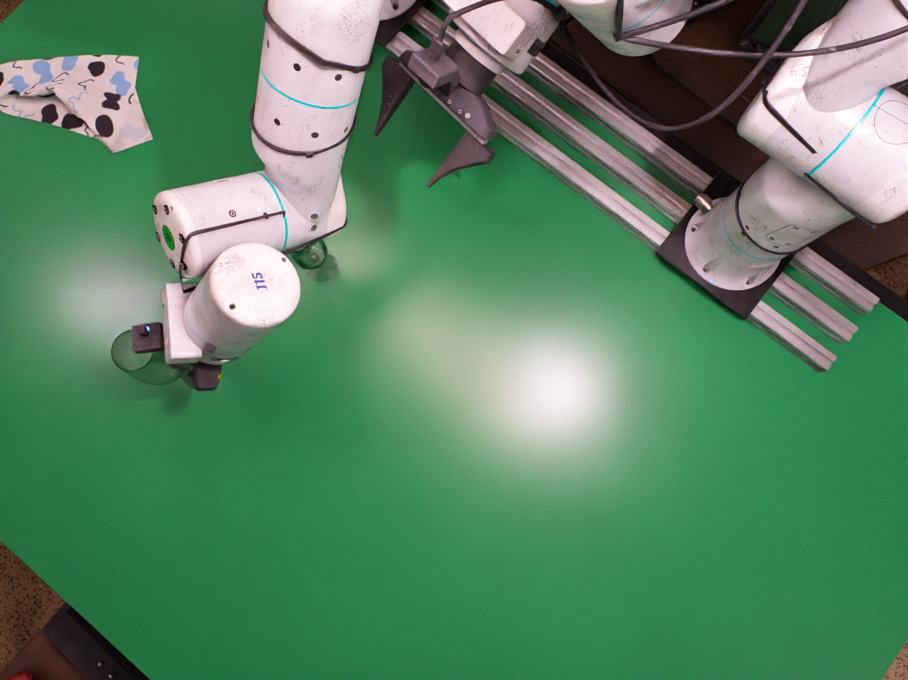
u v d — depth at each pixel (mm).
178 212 708
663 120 1938
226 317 704
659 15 575
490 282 1134
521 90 1166
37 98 1190
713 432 1090
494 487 1076
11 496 1075
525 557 1058
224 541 1063
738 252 989
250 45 1208
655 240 1114
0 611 1834
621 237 1147
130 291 1132
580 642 1036
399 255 1142
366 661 1032
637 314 1124
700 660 1032
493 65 685
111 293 1131
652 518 1068
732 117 1690
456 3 636
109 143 1164
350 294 1130
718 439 1088
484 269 1137
